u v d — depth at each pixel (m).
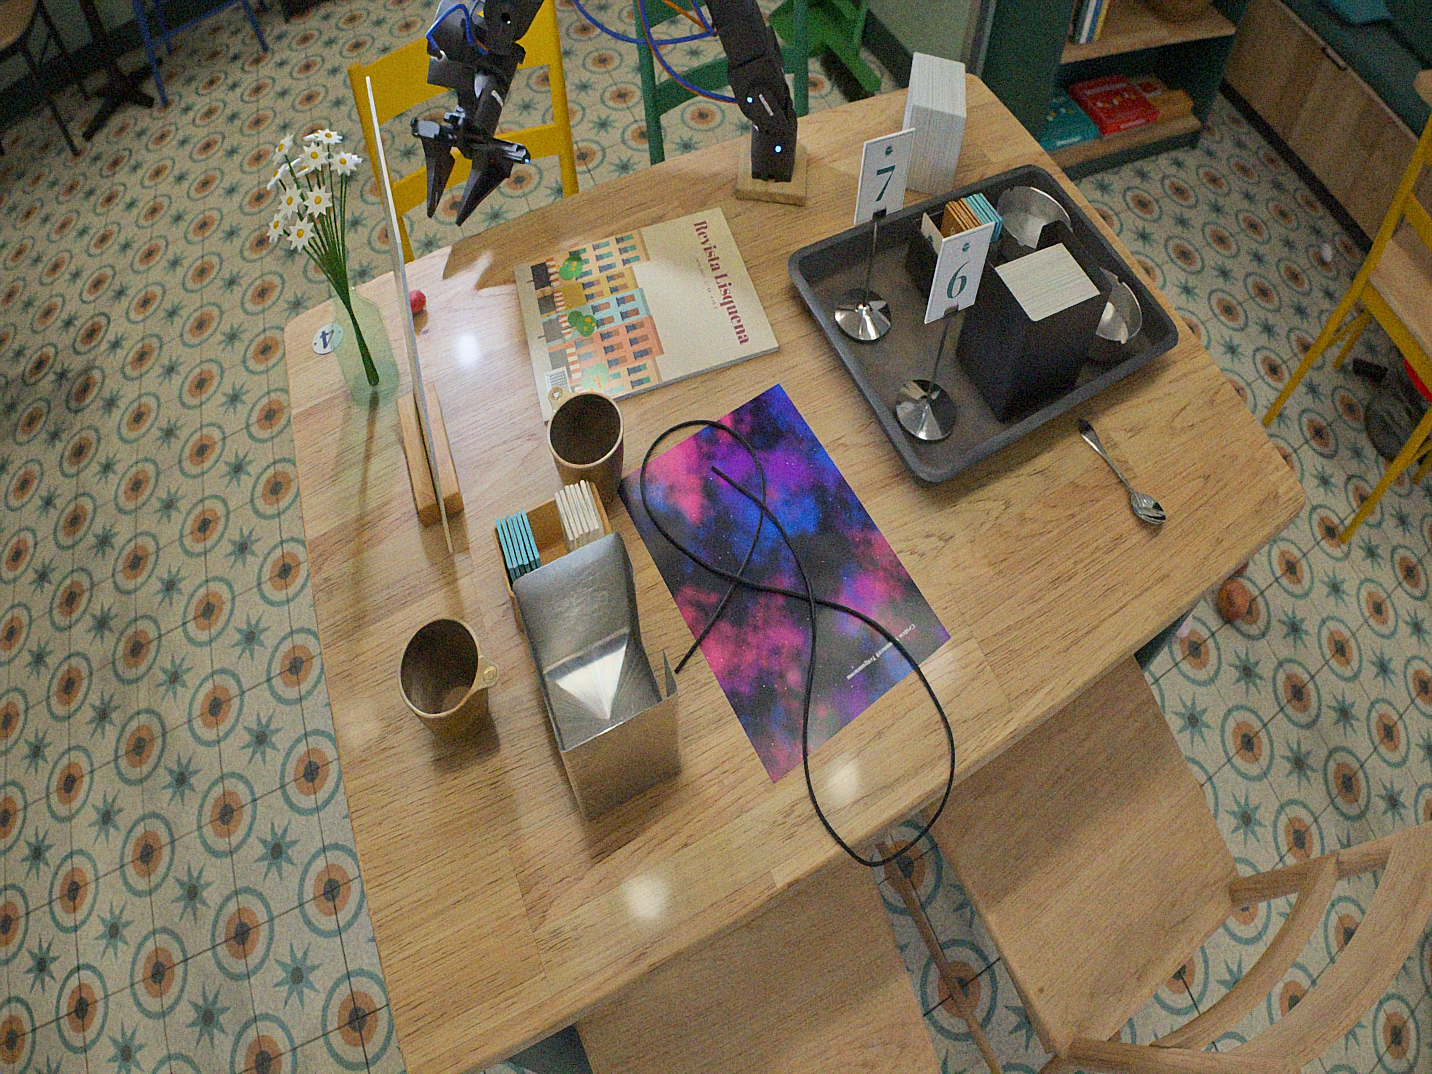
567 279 0.944
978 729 0.714
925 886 1.388
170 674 1.502
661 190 1.033
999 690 0.731
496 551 0.780
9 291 2.053
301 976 1.262
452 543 0.783
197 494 1.709
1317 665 1.600
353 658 0.723
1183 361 0.937
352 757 0.679
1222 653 1.610
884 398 0.881
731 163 1.063
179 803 1.381
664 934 0.627
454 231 2.120
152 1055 1.164
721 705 0.718
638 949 0.621
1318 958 1.308
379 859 0.640
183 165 2.307
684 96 1.350
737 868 0.653
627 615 0.732
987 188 1.007
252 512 1.692
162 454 1.760
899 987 0.882
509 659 0.730
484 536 0.788
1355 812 1.441
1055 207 1.002
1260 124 2.573
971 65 2.176
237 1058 1.184
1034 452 0.858
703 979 0.881
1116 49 1.994
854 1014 0.867
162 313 1.985
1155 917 0.915
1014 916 0.919
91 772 1.389
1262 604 1.668
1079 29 1.931
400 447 0.834
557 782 0.680
